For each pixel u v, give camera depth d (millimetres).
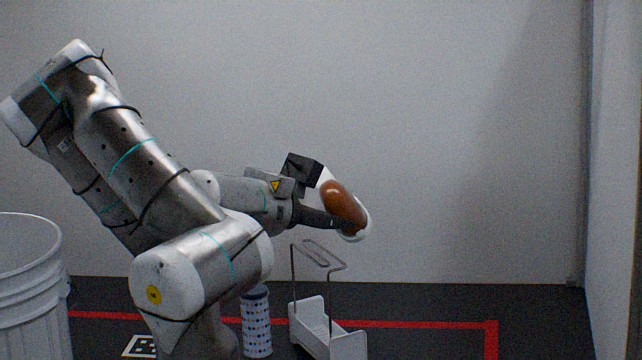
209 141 2375
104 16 2313
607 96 1899
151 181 1633
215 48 2303
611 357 1787
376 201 2367
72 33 2336
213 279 1550
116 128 1663
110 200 1794
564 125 2252
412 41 2239
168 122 2374
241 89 2325
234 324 2270
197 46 2307
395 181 2345
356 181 2358
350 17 2241
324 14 2246
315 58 2280
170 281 1511
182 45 2311
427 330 2205
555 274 2365
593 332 2117
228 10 2272
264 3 2256
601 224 2003
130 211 1805
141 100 2365
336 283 2434
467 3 2196
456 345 2139
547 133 2263
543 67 2218
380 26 2238
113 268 2514
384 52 2255
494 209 2335
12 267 1966
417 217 2366
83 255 2514
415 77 2263
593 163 2170
